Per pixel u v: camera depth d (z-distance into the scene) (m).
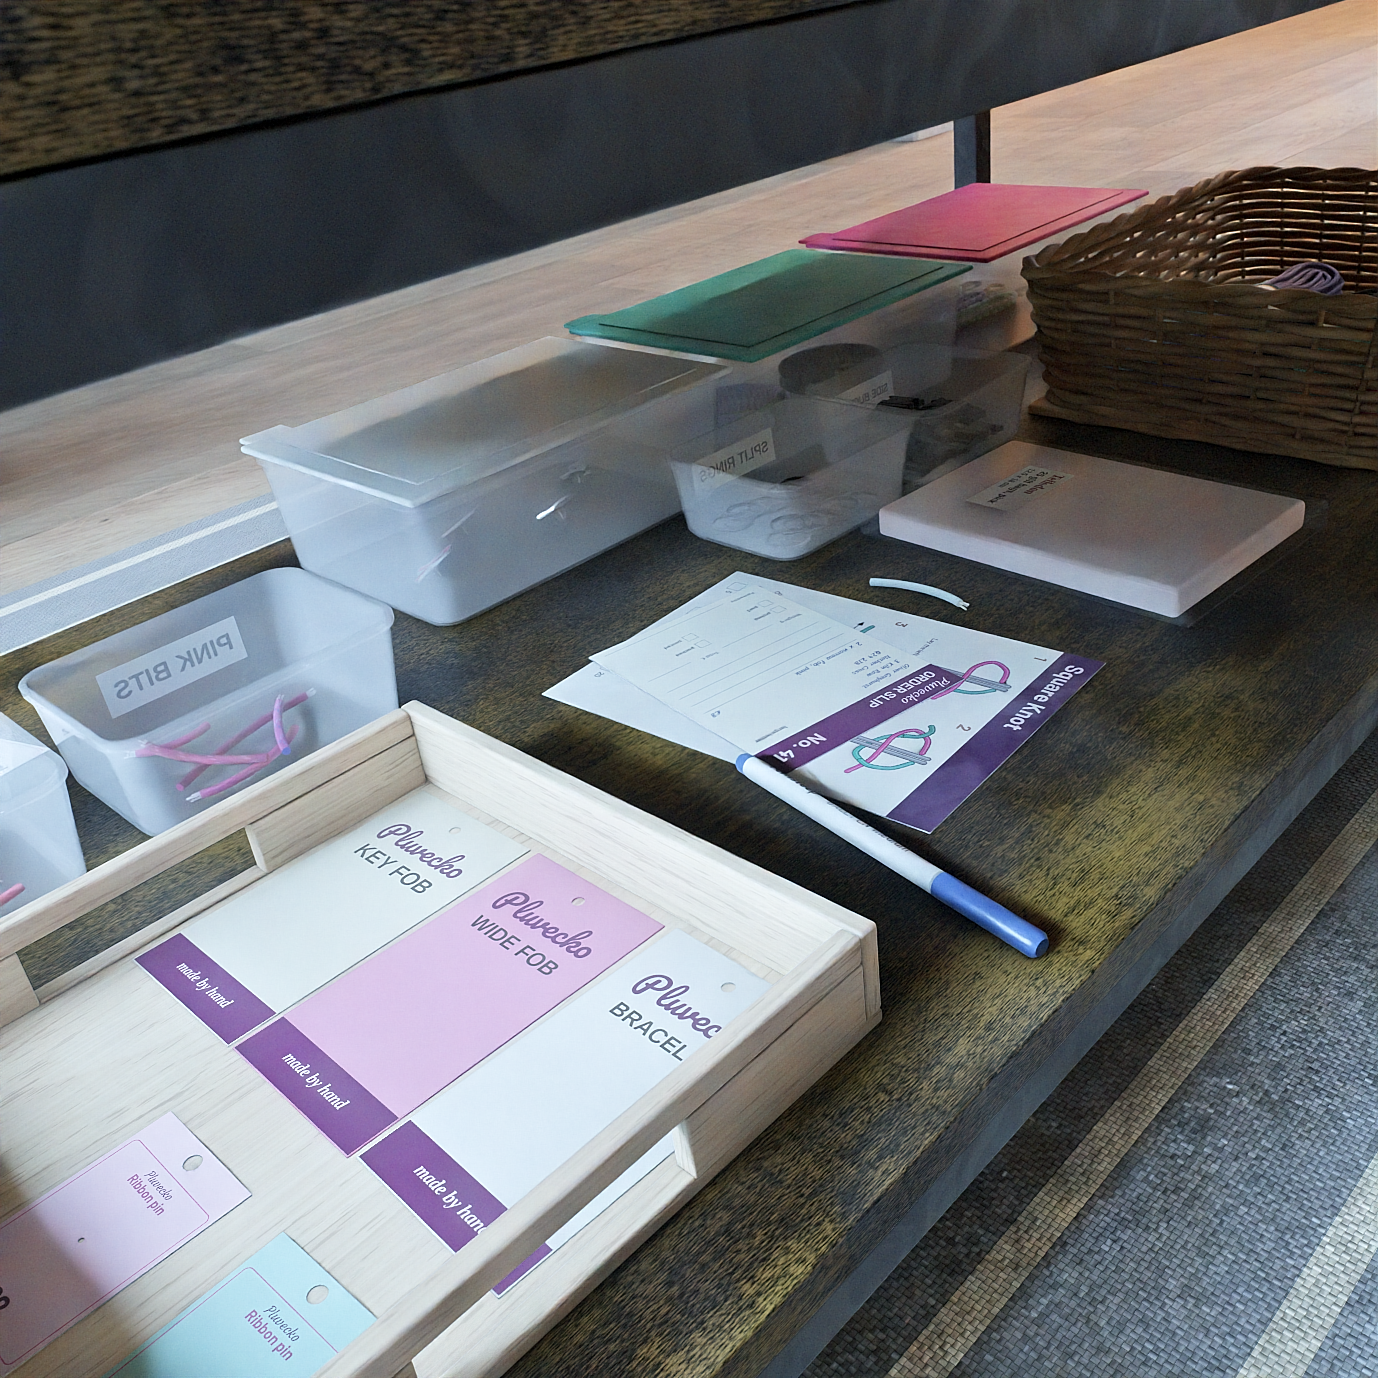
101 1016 0.461
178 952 0.485
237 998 0.460
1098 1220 0.510
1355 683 0.563
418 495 0.655
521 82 0.189
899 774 0.541
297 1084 0.421
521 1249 0.325
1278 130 2.421
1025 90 0.276
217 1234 0.375
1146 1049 0.581
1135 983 0.468
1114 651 0.608
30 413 1.696
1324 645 0.592
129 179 0.155
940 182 2.350
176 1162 0.399
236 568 0.809
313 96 0.162
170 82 0.150
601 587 0.728
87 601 1.140
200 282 0.164
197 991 0.466
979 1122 0.402
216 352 1.865
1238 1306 0.474
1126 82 3.160
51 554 1.257
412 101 0.178
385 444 0.725
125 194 0.155
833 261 0.976
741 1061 0.372
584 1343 0.339
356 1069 0.424
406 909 0.492
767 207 2.330
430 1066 0.422
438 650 0.684
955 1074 0.402
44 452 1.543
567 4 0.184
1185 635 0.613
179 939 0.492
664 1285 0.351
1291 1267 0.485
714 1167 0.378
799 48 0.226
